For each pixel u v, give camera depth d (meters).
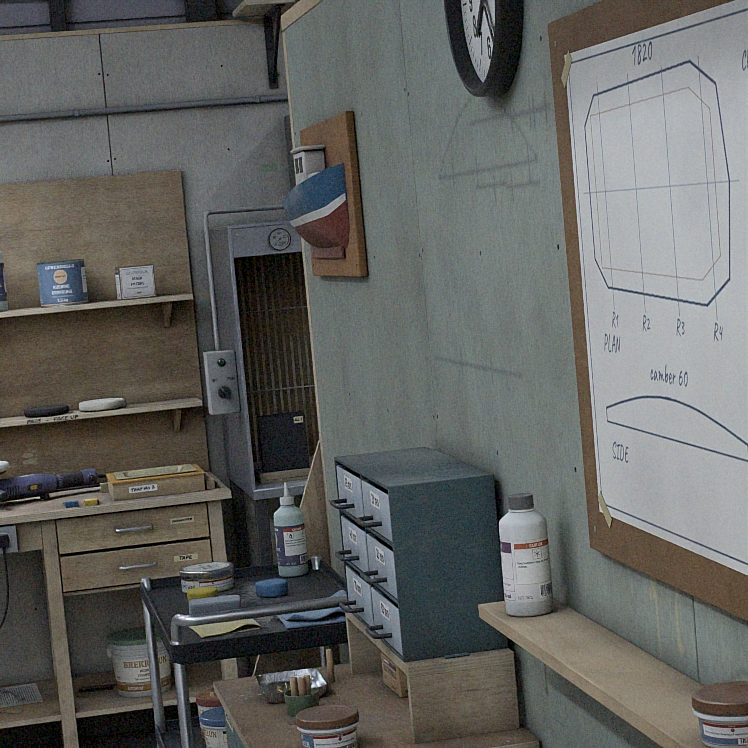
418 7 3.149
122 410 6.131
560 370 2.572
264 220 6.385
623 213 2.209
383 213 3.592
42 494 5.990
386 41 3.413
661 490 2.179
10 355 6.212
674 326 2.083
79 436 6.276
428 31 3.099
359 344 3.962
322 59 4.038
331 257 4.034
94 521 5.775
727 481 1.976
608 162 2.242
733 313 1.913
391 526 2.904
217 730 4.134
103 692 6.047
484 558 2.937
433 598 2.924
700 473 2.051
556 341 2.577
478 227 2.918
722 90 1.880
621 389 2.282
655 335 2.145
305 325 6.285
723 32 1.862
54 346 6.240
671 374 2.108
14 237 6.192
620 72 2.168
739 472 1.941
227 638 3.695
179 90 6.298
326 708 2.930
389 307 3.627
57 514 5.720
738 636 2.031
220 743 4.137
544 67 2.500
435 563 2.921
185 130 6.310
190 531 5.840
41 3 6.282
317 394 4.542
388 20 3.380
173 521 5.826
